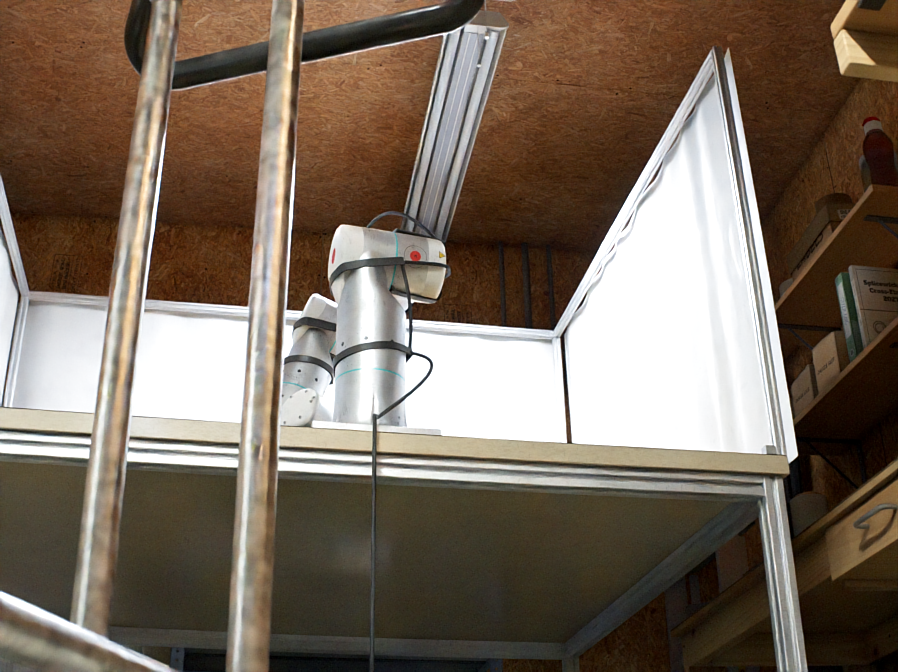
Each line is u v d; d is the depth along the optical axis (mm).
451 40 3056
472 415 3382
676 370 2615
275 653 3267
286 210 830
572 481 1914
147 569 2434
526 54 3394
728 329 2340
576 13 3242
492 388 3448
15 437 1771
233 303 4048
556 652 3059
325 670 3477
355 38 1117
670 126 2638
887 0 1017
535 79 3494
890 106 3306
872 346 2864
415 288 2131
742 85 3522
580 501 2086
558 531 2236
